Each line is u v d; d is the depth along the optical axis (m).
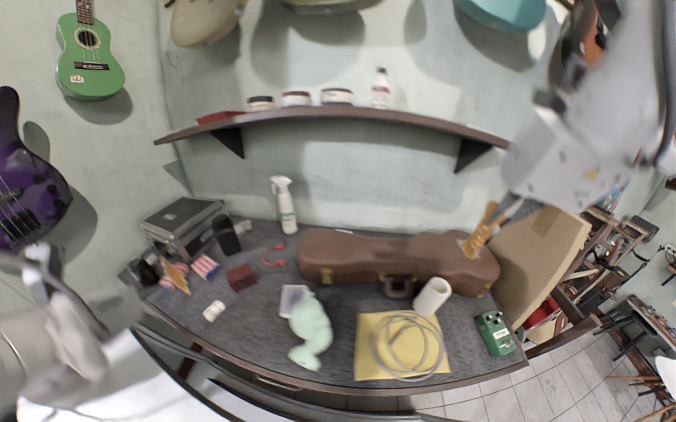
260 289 0.387
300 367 0.231
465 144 0.387
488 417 0.305
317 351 0.242
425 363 0.226
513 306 0.259
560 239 0.166
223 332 0.264
